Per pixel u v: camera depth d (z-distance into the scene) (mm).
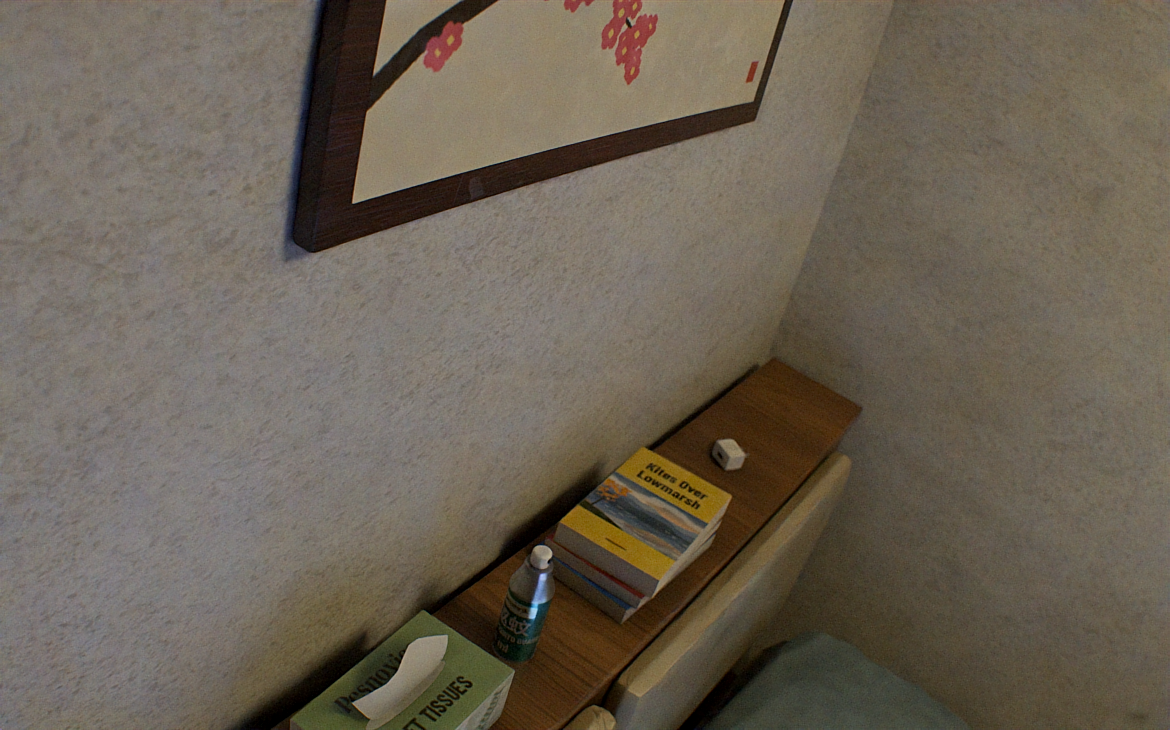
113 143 462
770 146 1250
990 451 1548
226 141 529
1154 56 1187
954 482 1605
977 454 1564
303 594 840
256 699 856
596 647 1039
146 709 715
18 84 395
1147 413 1361
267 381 665
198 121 504
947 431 1585
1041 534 1532
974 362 1519
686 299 1266
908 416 1620
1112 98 1249
